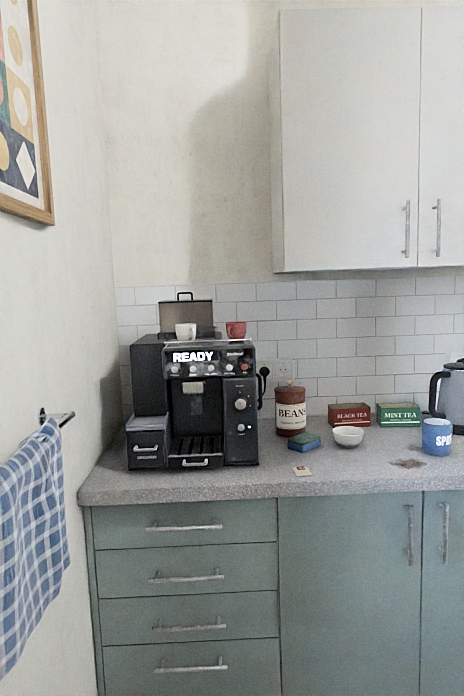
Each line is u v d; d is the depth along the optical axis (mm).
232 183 1756
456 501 1322
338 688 1388
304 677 1380
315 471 1326
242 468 1366
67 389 1216
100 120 1673
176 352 1323
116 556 1316
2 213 888
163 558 1320
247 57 1701
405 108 1421
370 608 1357
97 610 1335
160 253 1782
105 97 1705
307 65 1398
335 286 1807
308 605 1351
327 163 1436
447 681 1394
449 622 1370
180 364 1327
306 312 1817
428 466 1334
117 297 1790
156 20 1677
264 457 1445
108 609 1335
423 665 1385
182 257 1786
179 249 1782
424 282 1814
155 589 1331
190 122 1724
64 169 1258
